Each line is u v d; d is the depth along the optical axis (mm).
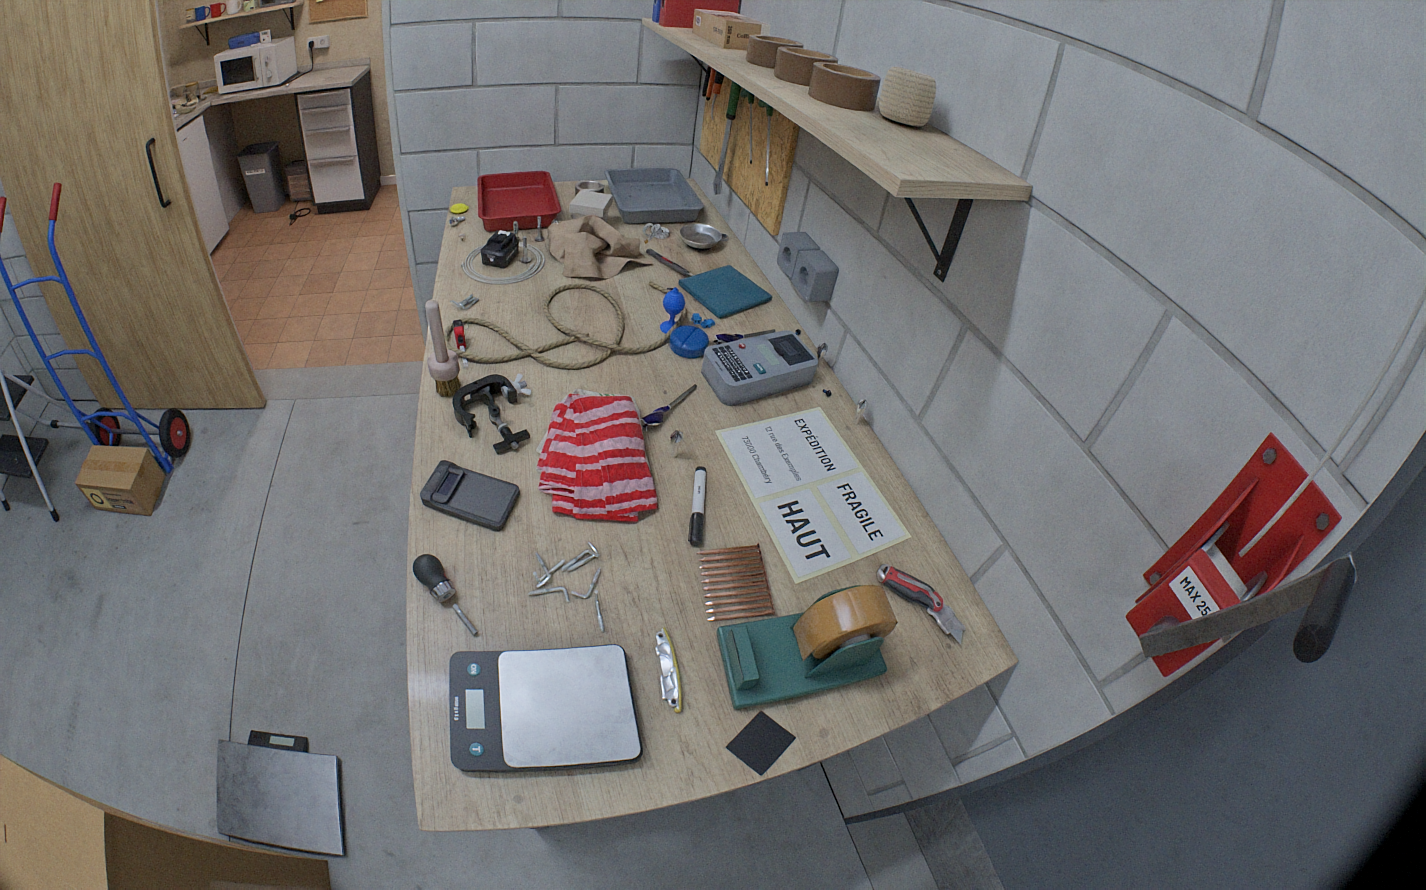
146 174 1258
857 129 650
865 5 850
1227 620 191
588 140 1717
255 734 862
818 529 750
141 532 1248
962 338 717
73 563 1017
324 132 2940
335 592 1323
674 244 1434
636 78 1644
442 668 524
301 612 1235
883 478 838
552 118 1647
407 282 2724
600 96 1647
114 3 944
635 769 452
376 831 763
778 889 752
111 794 472
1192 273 371
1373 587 153
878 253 902
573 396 844
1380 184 161
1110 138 453
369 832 754
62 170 1108
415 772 406
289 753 847
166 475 1472
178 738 751
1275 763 171
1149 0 366
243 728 872
